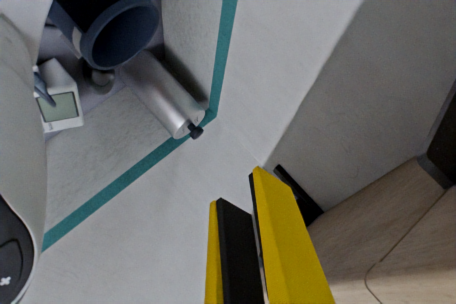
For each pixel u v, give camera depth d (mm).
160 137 999
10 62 211
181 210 946
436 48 410
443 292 175
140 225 927
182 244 922
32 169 164
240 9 640
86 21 557
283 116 752
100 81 813
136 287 884
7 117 166
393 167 589
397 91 488
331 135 665
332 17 495
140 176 964
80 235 908
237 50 731
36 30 243
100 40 667
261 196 92
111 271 890
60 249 895
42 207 166
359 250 312
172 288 890
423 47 421
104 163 966
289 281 75
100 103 992
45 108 753
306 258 86
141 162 975
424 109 473
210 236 99
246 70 752
